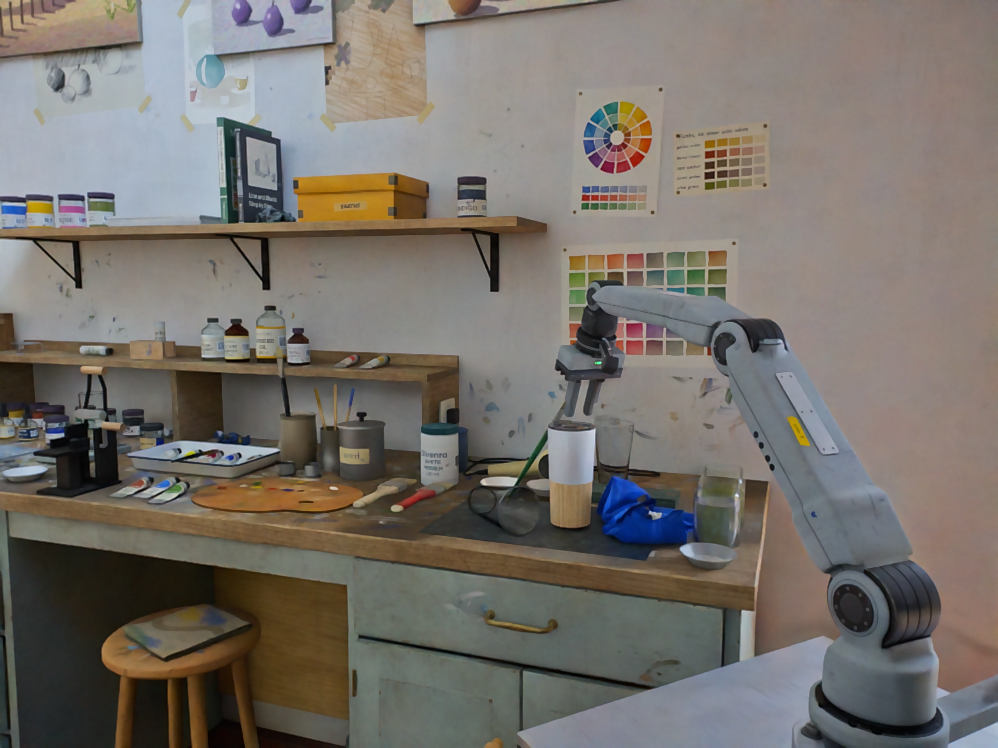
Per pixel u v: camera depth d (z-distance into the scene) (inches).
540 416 81.04
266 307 84.64
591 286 52.33
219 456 79.38
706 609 48.60
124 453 84.11
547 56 76.61
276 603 93.02
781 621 75.01
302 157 87.26
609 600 50.71
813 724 36.76
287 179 88.24
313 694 92.62
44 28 96.48
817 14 68.23
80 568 77.81
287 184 88.32
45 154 99.87
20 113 100.47
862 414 70.51
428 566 55.45
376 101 83.36
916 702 33.16
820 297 70.60
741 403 39.53
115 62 94.46
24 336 104.70
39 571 73.65
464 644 54.76
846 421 71.03
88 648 79.22
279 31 85.50
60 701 76.57
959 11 64.74
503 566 52.96
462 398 83.87
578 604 51.49
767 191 71.13
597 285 51.82
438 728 56.23
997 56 64.20
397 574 56.00
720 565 49.71
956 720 35.11
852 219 69.03
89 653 79.37
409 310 84.86
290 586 92.04
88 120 96.91
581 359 53.25
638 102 73.98
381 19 82.11
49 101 98.59
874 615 33.17
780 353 39.84
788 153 70.19
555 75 76.55
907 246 67.82
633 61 73.89
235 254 91.80
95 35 94.00
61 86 97.67
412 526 58.81
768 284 71.98
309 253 88.36
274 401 92.27
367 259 85.92
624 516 55.63
